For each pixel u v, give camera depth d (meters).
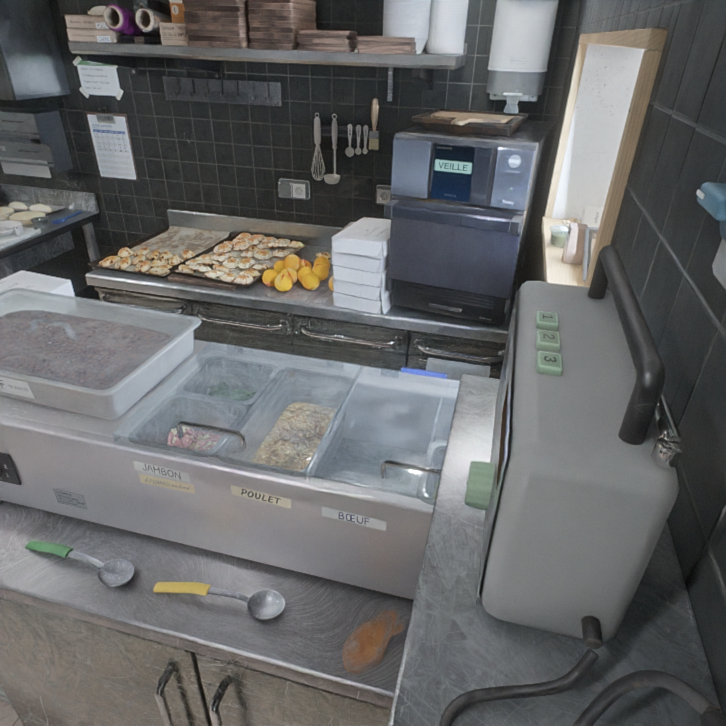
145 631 0.940
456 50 2.095
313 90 2.426
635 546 0.267
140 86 2.618
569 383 0.313
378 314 2.115
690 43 0.545
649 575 0.364
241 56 2.091
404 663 0.309
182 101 2.602
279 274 2.243
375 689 0.854
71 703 1.189
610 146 1.704
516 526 0.281
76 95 2.724
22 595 0.989
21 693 1.232
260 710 0.985
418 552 0.907
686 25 0.570
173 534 1.059
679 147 0.524
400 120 2.395
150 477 0.989
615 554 0.273
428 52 2.127
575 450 0.262
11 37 2.376
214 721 0.946
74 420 1.034
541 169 1.953
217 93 2.537
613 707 0.292
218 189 2.779
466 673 0.305
